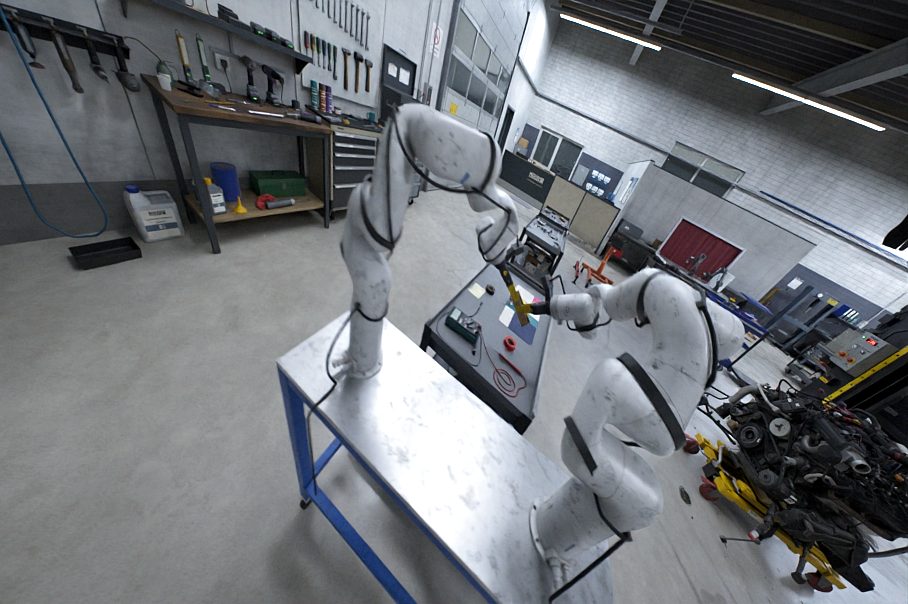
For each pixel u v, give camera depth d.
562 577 0.505
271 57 2.018
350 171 2.666
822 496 1.463
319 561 0.956
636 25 6.566
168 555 0.832
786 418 1.752
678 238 5.630
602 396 0.393
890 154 5.552
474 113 5.440
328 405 0.572
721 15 5.124
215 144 1.935
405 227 3.421
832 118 5.840
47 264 1.335
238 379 1.300
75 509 0.822
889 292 6.130
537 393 0.903
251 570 0.878
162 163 1.725
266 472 1.082
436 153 0.389
